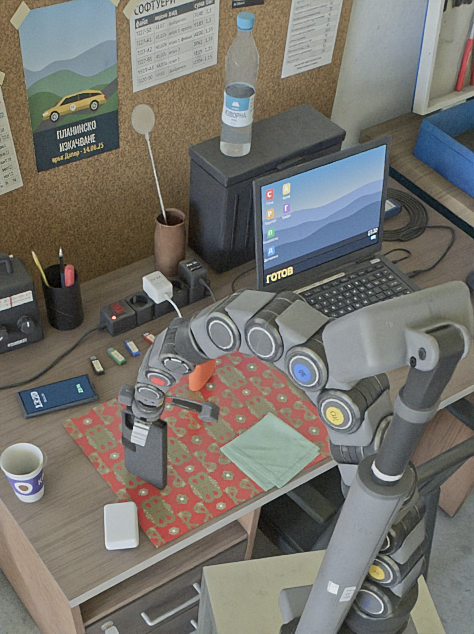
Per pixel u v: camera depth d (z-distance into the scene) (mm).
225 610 1205
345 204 1488
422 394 533
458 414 1536
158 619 1441
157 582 1388
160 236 1518
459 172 1702
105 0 1274
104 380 1442
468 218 1698
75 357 1472
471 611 2054
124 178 1571
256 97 1601
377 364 518
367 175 1471
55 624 1584
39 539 1255
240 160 1434
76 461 1341
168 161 1601
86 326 1517
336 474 1742
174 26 1377
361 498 646
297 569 1246
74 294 1443
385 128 1845
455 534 2183
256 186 1366
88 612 1354
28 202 1489
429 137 1724
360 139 1854
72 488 1310
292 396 1424
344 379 562
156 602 1447
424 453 2166
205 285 1497
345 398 701
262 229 1430
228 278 1598
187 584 1465
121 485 1311
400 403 552
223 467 1335
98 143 1473
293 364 711
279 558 1257
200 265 1502
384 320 510
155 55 1399
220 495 1303
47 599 1480
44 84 1325
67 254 1640
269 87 1600
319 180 1424
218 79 1515
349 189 1471
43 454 1348
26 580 1647
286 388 1434
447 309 522
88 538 1258
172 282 1537
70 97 1370
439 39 1639
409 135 1831
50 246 1599
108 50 1342
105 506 1263
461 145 1663
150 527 1267
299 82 1633
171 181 1646
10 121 1344
